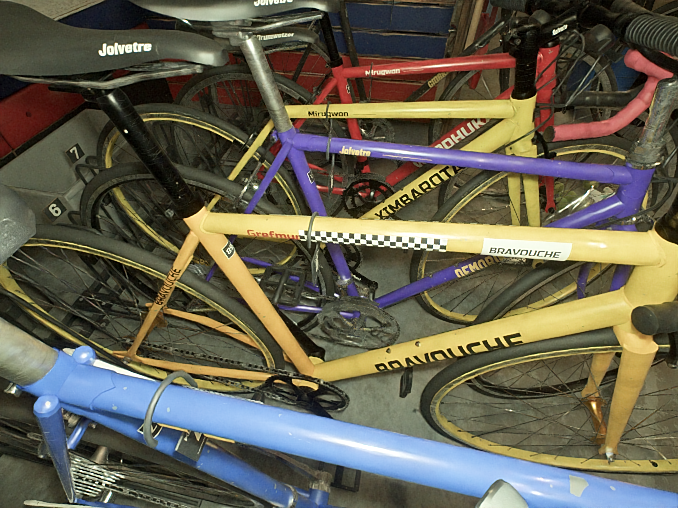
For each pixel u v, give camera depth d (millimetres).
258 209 693
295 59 1932
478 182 765
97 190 748
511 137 704
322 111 748
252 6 421
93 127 1629
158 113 840
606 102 687
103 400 232
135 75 309
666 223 326
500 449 886
